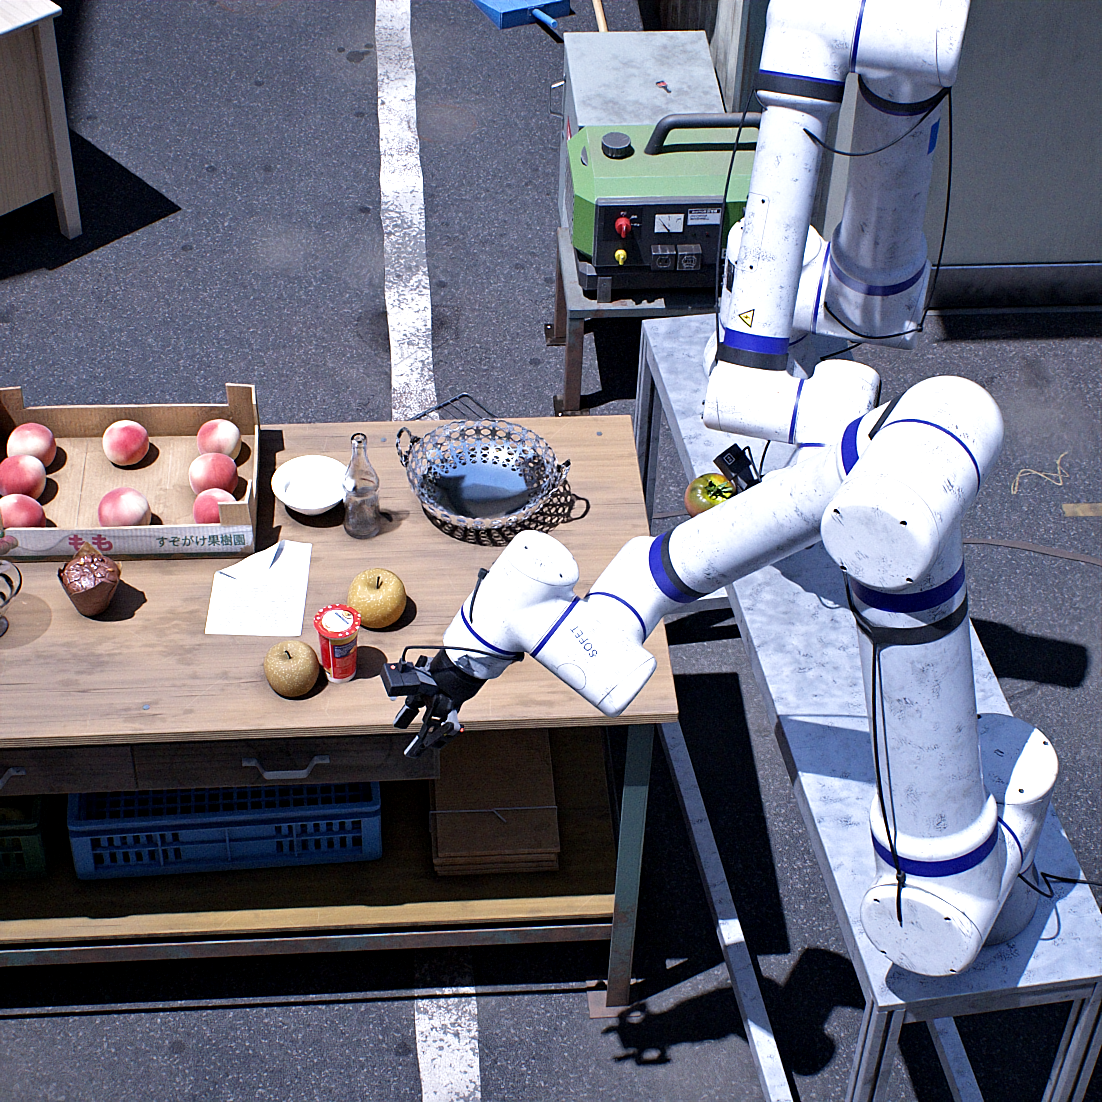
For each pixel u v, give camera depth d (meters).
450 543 3.652
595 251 4.851
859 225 3.562
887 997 2.993
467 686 2.980
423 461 3.796
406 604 3.547
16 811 3.828
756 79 3.302
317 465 3.715
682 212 4.798
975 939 2.788
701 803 4.130
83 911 3.775
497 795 3.918
